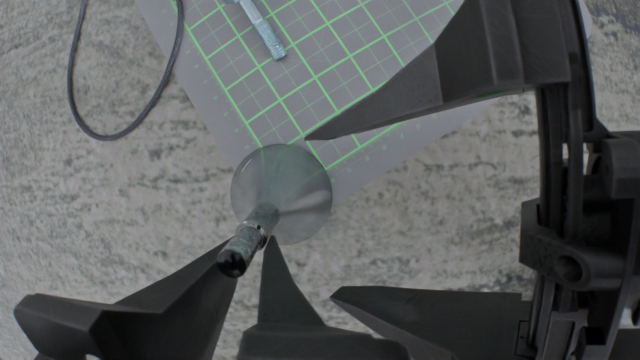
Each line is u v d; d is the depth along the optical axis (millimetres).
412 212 200
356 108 96
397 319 108
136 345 57
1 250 206
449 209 200
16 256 207
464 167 196
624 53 182
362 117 95
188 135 192
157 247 203
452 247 204
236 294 208
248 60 183
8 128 189
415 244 203
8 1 170
